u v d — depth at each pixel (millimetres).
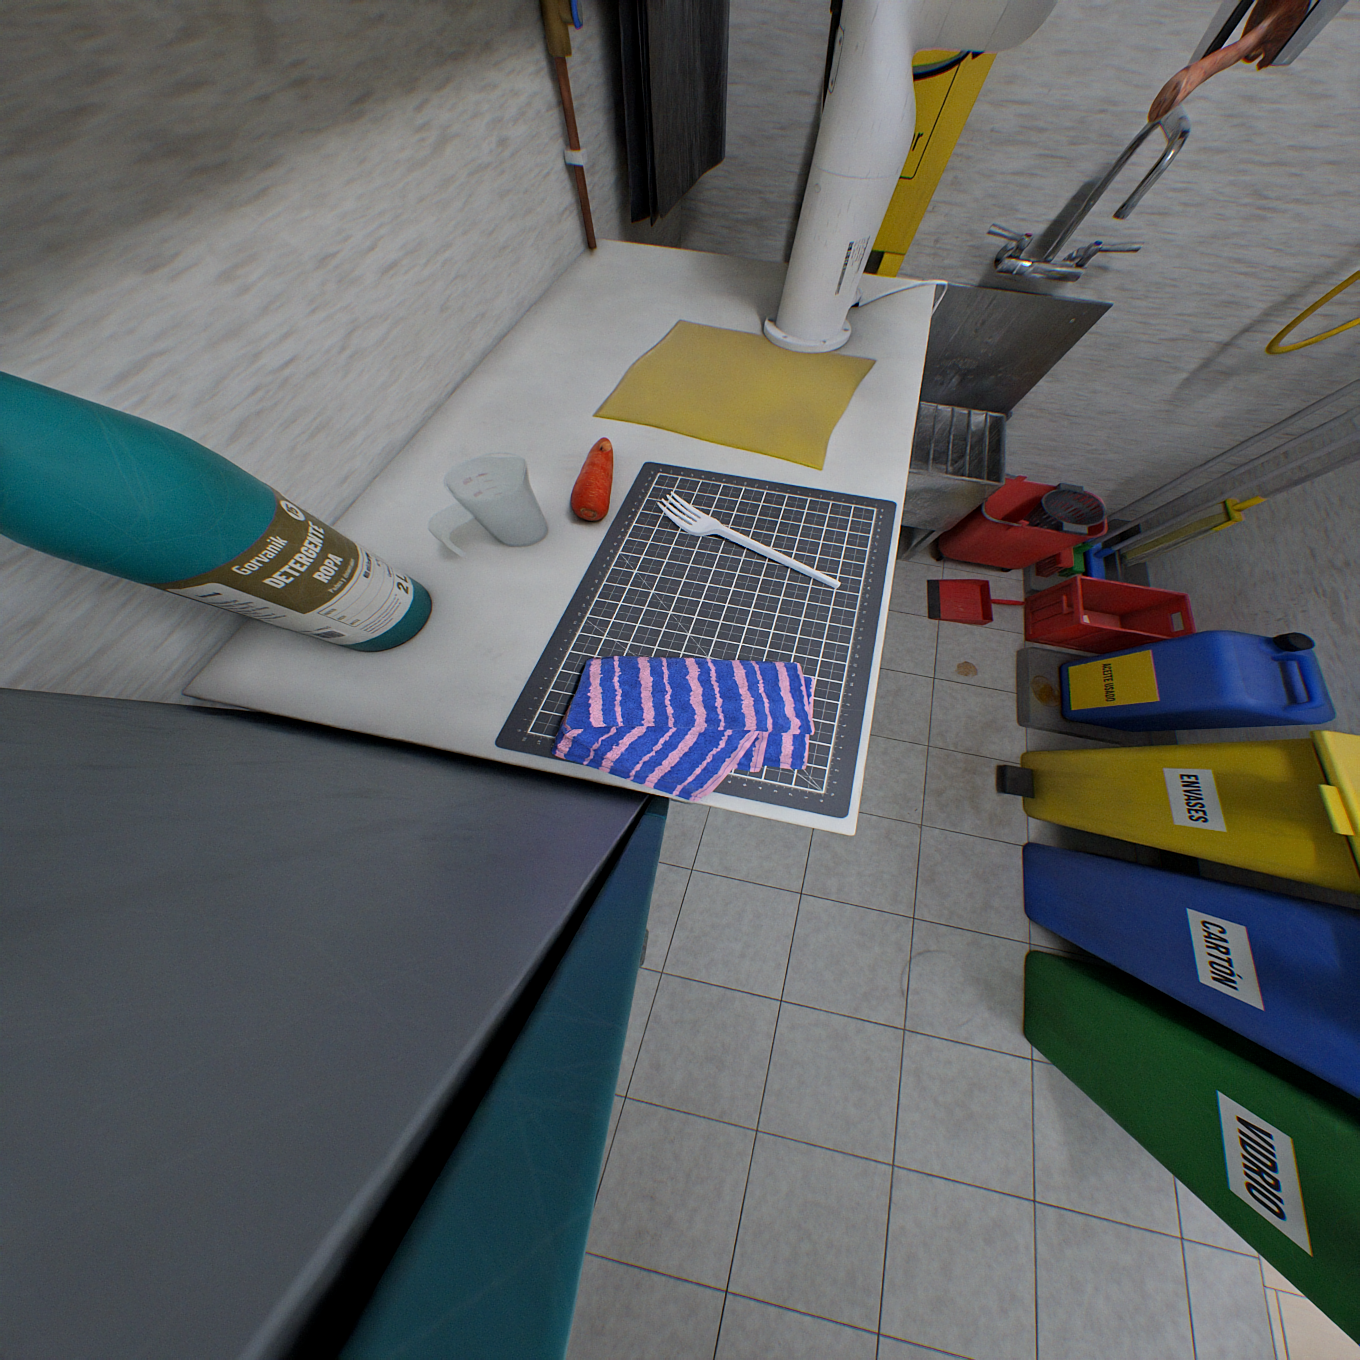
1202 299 848
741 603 347
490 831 141
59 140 193
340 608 255
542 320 515
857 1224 798
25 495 141
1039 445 1249
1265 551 1084
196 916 64
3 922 54
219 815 106
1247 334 889
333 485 366
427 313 398
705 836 1079
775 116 723
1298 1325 760
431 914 79
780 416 450
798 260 426
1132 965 768
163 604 282
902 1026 926
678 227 891
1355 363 901
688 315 528
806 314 466
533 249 504
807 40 642
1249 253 771
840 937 994
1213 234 757
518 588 350
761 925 1000
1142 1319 758
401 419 408
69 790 103
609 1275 763
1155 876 777
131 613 268
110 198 211
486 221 428
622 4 450
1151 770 838
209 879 75
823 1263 776
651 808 279
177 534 172
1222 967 650
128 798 105
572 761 289
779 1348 733
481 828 143
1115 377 1023
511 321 508
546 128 463
